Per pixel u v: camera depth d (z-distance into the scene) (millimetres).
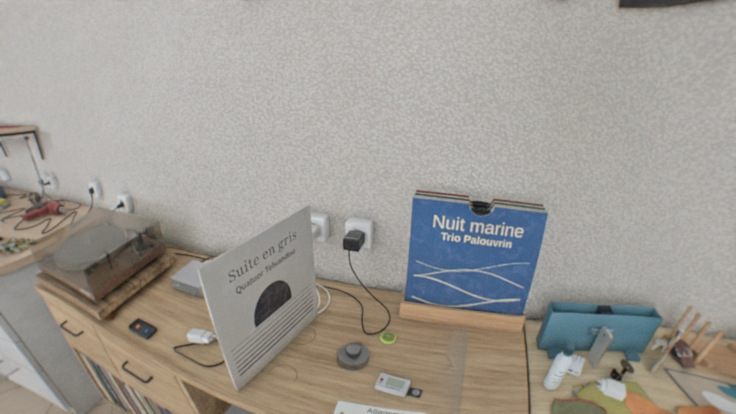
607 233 749
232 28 850
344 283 1053
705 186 613
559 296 857
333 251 1020
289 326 779
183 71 947
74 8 988
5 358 1068
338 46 795
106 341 803
